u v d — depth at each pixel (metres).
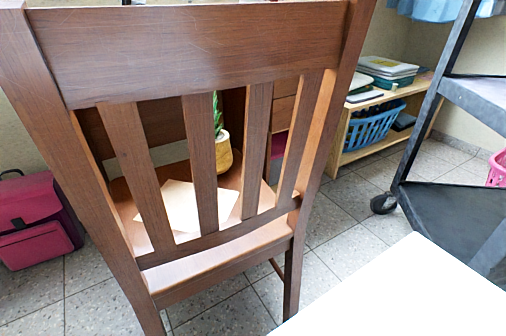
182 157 1.364
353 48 0.350
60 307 0.901
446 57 0.851
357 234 1.166
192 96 0.282
